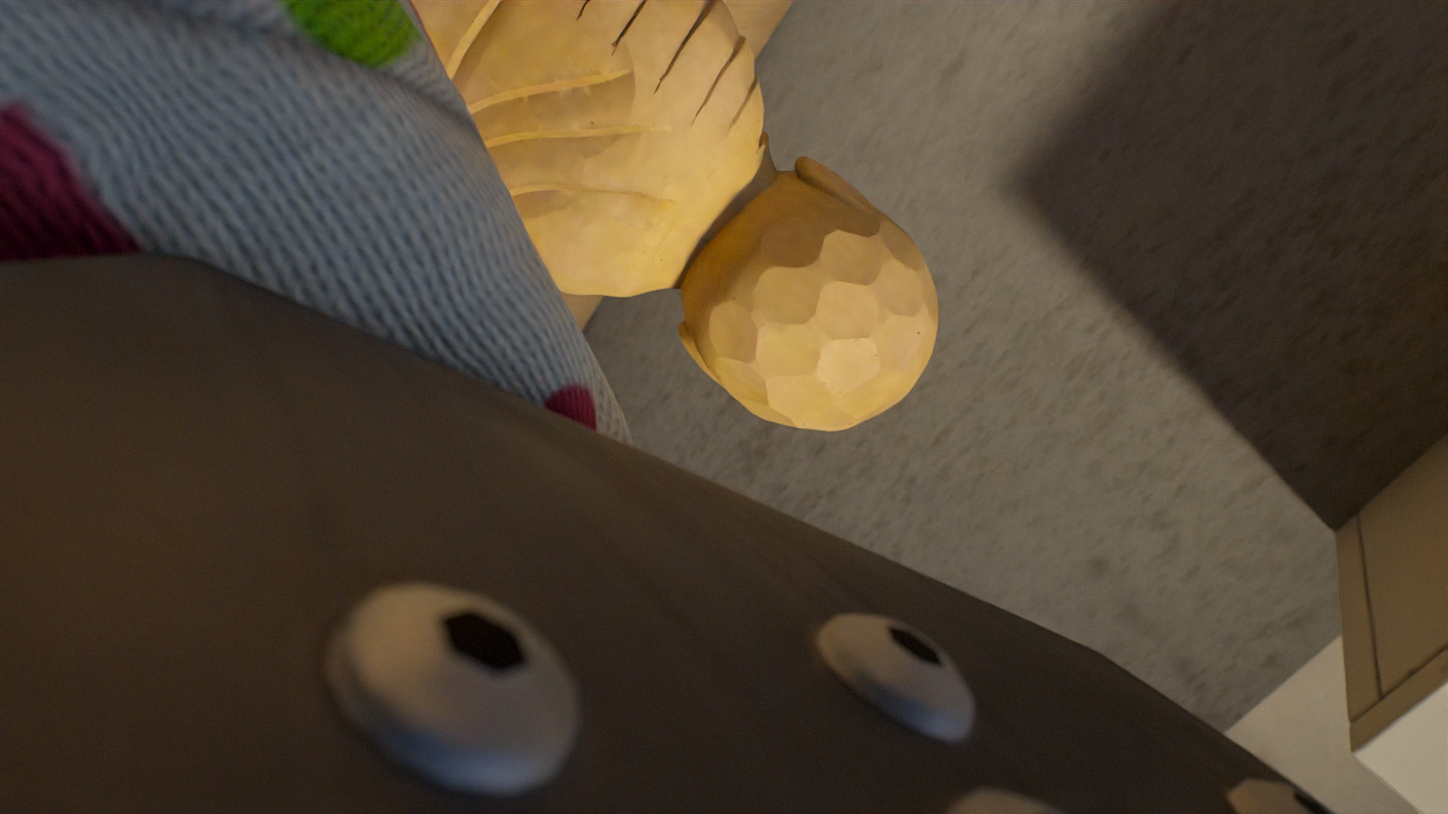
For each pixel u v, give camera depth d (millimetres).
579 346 71
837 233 197
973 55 494
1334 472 476
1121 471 509
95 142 55
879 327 195
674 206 202
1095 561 522
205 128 57
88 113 54
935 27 497
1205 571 505
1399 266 451
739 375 202
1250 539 494
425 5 206
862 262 196
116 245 57
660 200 202
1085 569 525
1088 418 509
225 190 58
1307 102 450
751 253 197
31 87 53
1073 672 60
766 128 537
